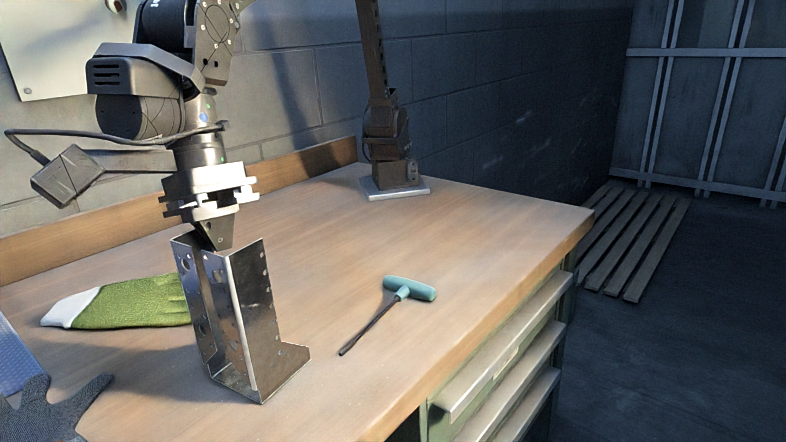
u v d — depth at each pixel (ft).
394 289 2.210
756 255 8.113
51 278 2.516
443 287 2.248
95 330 2.051
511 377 2.696
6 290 2.417
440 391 2.069
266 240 2.840
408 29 4.637
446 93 5.406
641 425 4.906
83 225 2.681
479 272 2.365
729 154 10.139
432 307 2.096
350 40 4.073
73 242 2.661
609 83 10.221
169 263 2.616
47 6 2.367
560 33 7.558
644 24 10.337
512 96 6.730
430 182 3.713
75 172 1.294
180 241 1.514
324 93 3.978
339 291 2.258
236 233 2.958
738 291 7.119
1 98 2.345
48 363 1.857
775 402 5.107
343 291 2.256
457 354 1.884
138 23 1.469
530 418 2.955
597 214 9.750
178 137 1.429
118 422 1.557
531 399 3.056
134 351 1.903
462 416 2.330
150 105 1.331
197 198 1.434
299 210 3.278
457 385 2.111
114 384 1.728
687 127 10.475
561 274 2.967
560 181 9.158
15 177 2.461
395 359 1.784
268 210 3.306
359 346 1.866
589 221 2.988
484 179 6.629
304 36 3.688
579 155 9.717
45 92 2.439
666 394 5.285
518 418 2.917
